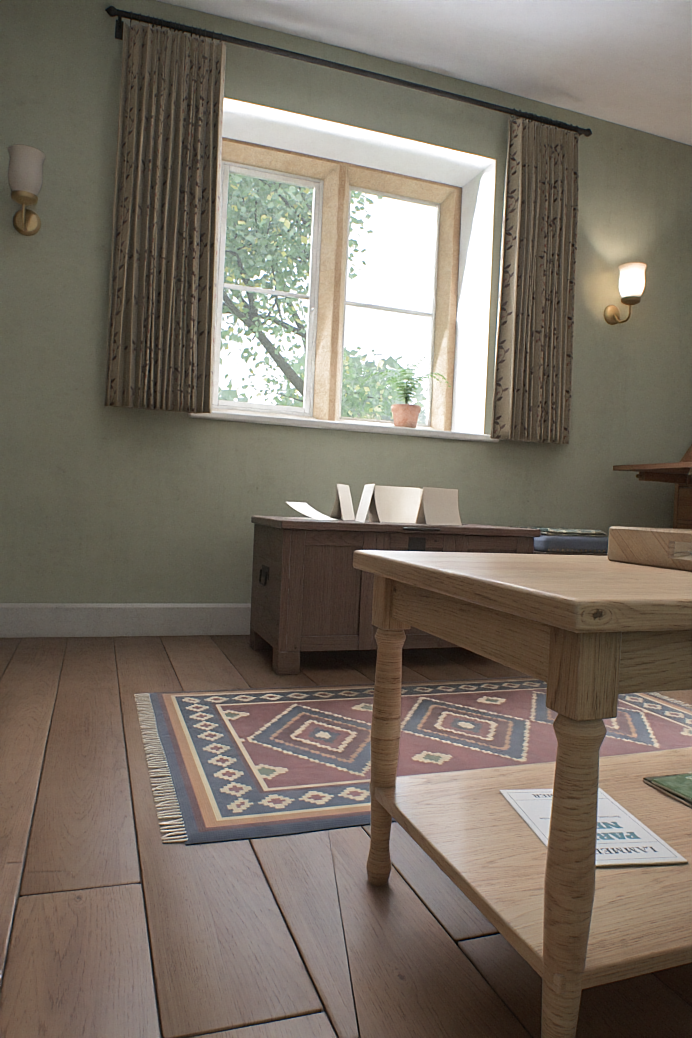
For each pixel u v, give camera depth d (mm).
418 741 1570
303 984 762
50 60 2467
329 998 742
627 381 3340
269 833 1108
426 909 921
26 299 2475
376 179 3239
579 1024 715
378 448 2934
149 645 2482
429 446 3010
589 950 617
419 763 1433
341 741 1547
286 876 988
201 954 805
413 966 802
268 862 1025
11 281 2456
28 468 2498
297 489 2827
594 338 3269
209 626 2716
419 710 1812
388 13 2602
